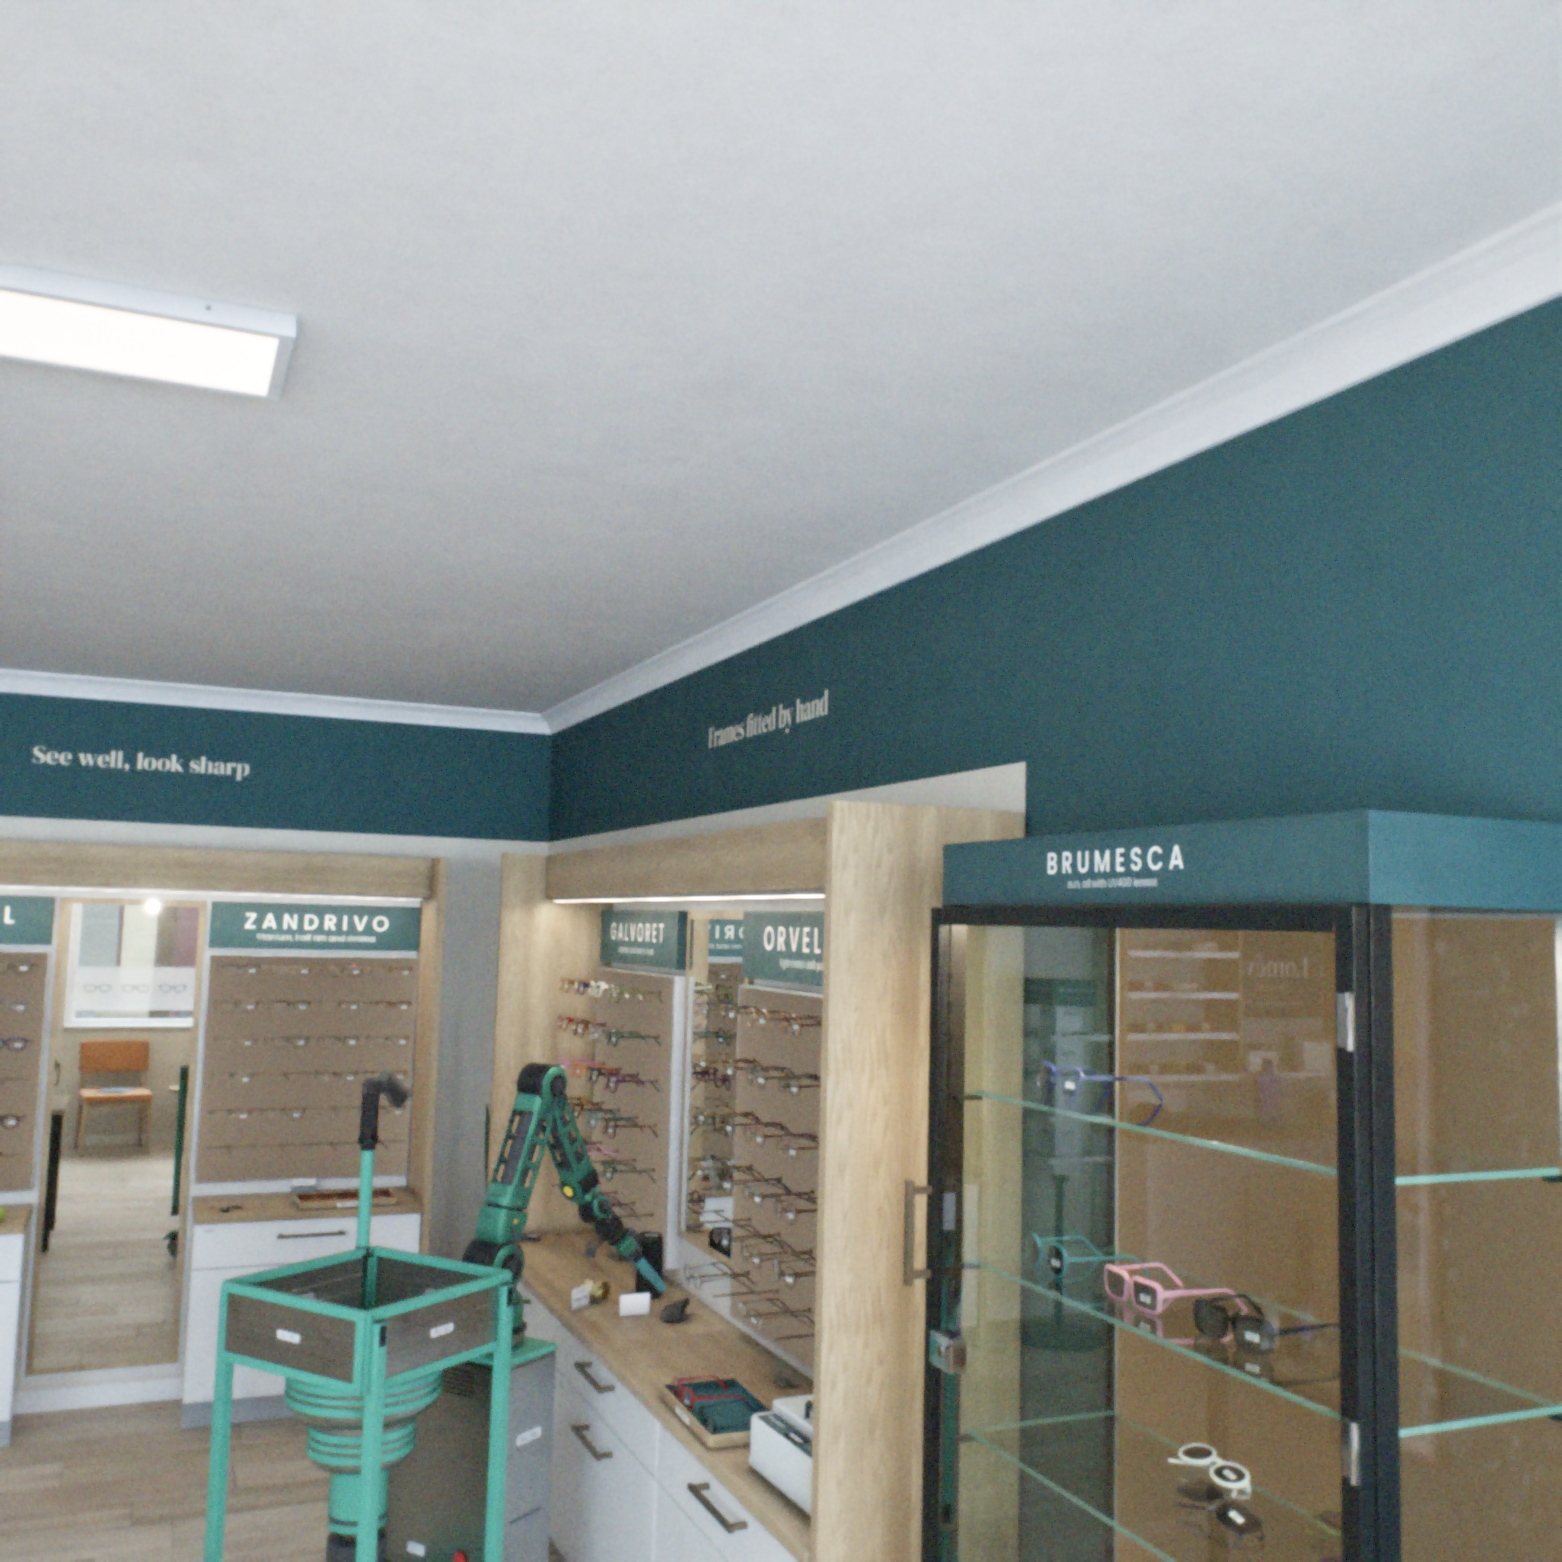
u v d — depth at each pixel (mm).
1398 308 1943
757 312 2062
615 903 5180
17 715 5413
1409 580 1963
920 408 2425
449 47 1453
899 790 3277
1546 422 1781
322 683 5479
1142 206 1734
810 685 3765
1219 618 2314
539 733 6195
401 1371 3112
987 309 2032
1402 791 1952
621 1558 3500
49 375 2379
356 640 4603
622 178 1700
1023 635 2841
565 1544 3935
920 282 1953
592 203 1761
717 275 1948
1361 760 2022
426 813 5982
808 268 1920
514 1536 3450
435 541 3365
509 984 5031
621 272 1946
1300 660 2143
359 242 1880
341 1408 3152
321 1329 3092
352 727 5892
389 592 3908
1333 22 1377
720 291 1997
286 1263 5281
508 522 3188
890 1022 2625
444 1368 3528
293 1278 3429
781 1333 3527
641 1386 3384
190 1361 5113
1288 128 1559
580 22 1407
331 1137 5675
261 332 2094
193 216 1821
